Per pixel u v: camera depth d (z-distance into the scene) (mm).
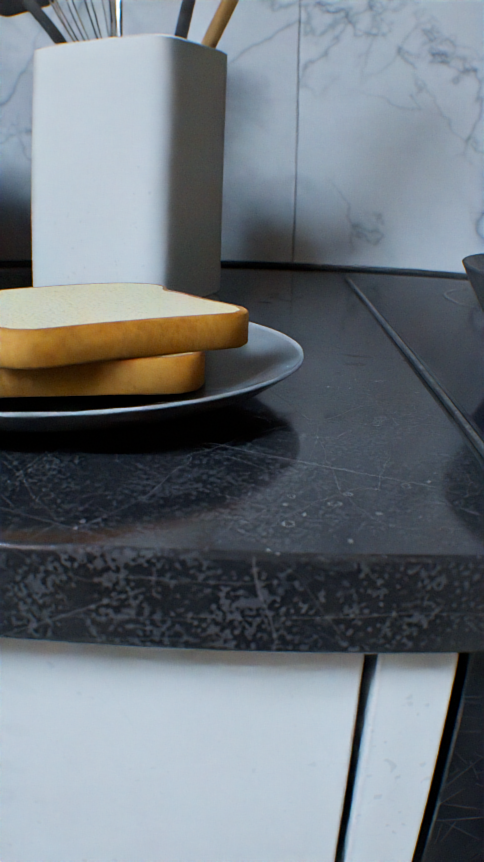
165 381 281
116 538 206
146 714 242
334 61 706
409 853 260
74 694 240
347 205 753
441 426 303
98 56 470
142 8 690
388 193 748
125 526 213
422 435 292
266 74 712
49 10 690
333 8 687
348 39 698
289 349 339
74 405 296
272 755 247
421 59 702
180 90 481
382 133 728
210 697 239
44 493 232
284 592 204
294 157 739
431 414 318
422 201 749
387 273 755
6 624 209
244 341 303
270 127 730
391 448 278
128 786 253
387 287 625
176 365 280
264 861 265
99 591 205
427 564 201
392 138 730
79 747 248
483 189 743
